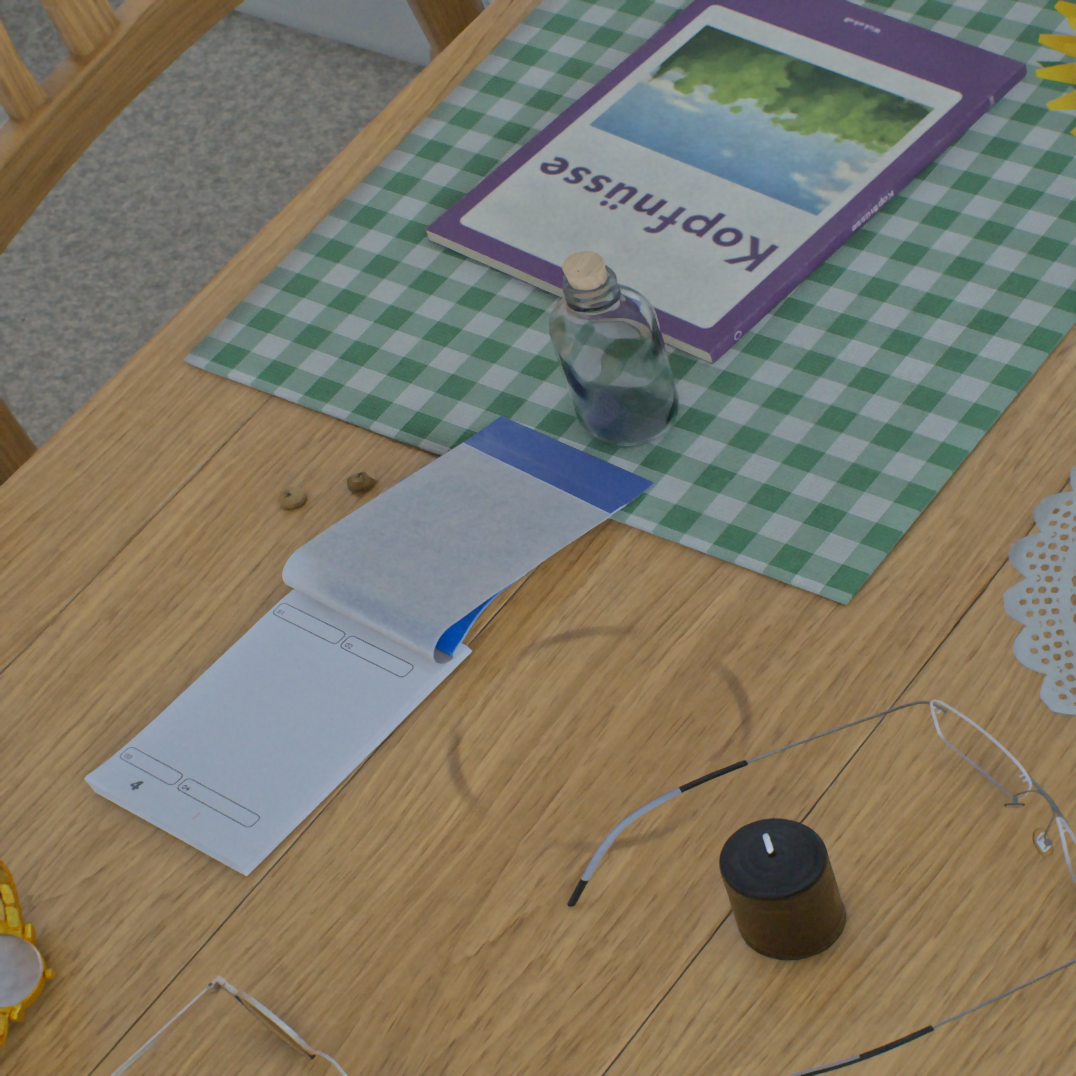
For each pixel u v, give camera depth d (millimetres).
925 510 1116
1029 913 997
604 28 1321
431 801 1070
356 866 1057
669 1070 983
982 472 1123
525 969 1017
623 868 1037
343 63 2471
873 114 1244
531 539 1122
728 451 1148
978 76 1248
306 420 1203
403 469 1176
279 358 1224
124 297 2335
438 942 1031
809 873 966
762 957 1004
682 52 1290
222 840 1064
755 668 1083
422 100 1316
